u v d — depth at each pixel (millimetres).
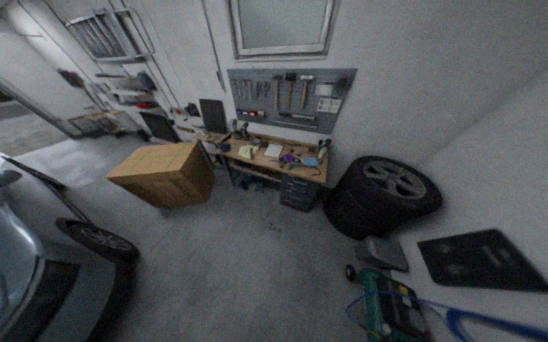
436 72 811
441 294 810
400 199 904
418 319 729
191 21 1193
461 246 741
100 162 2869
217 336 1023
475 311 662
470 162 855
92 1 1478
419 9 691
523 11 590
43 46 2676
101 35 1688
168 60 1603
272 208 1871
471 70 753
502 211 668
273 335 1019
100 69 2350
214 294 1206
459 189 872
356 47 879
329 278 1268
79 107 3675
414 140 1107
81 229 1168
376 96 1012
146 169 1420
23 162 2961
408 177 1106
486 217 717
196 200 1918
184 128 2547
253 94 1426
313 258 1396
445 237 824
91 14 1532
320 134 1435
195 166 1748
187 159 1567
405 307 791
